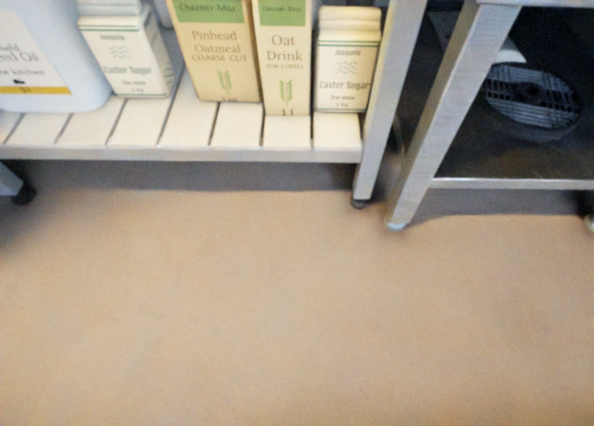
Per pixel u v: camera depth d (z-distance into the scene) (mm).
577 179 518
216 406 488
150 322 551
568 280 602
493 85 620
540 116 576
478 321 560
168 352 527
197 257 614
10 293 572
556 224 665
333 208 677
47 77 495
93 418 477
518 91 604
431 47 700
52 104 539
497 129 573
